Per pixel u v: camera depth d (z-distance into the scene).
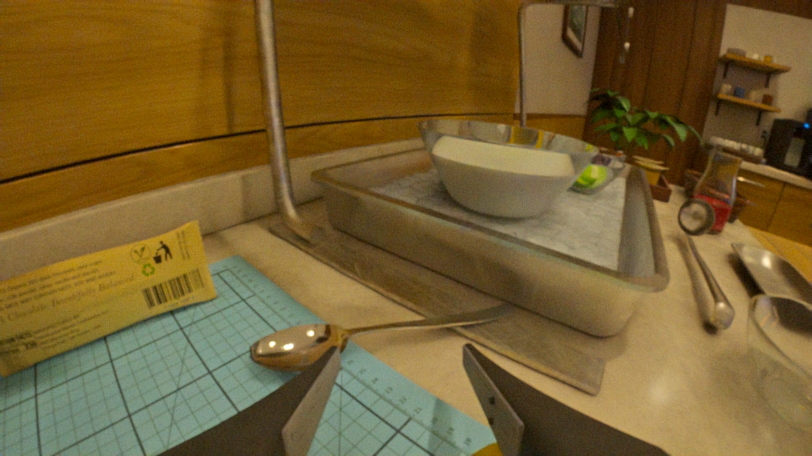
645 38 2.028
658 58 2.019
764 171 1.345
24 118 0.165
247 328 0.197
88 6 0.176
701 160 1.885
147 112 0.248
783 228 1.347
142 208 0.255
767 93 1.562
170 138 0.273
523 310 0.237
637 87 2.198
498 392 0.091
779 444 0.106
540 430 0.065
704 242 0.374
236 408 0.142
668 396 0.153
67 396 0.122
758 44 1.499
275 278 0.259
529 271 0.219
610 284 0.183
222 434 0.063
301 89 0.379
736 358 0.173
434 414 0.150
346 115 0.453
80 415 0.115
